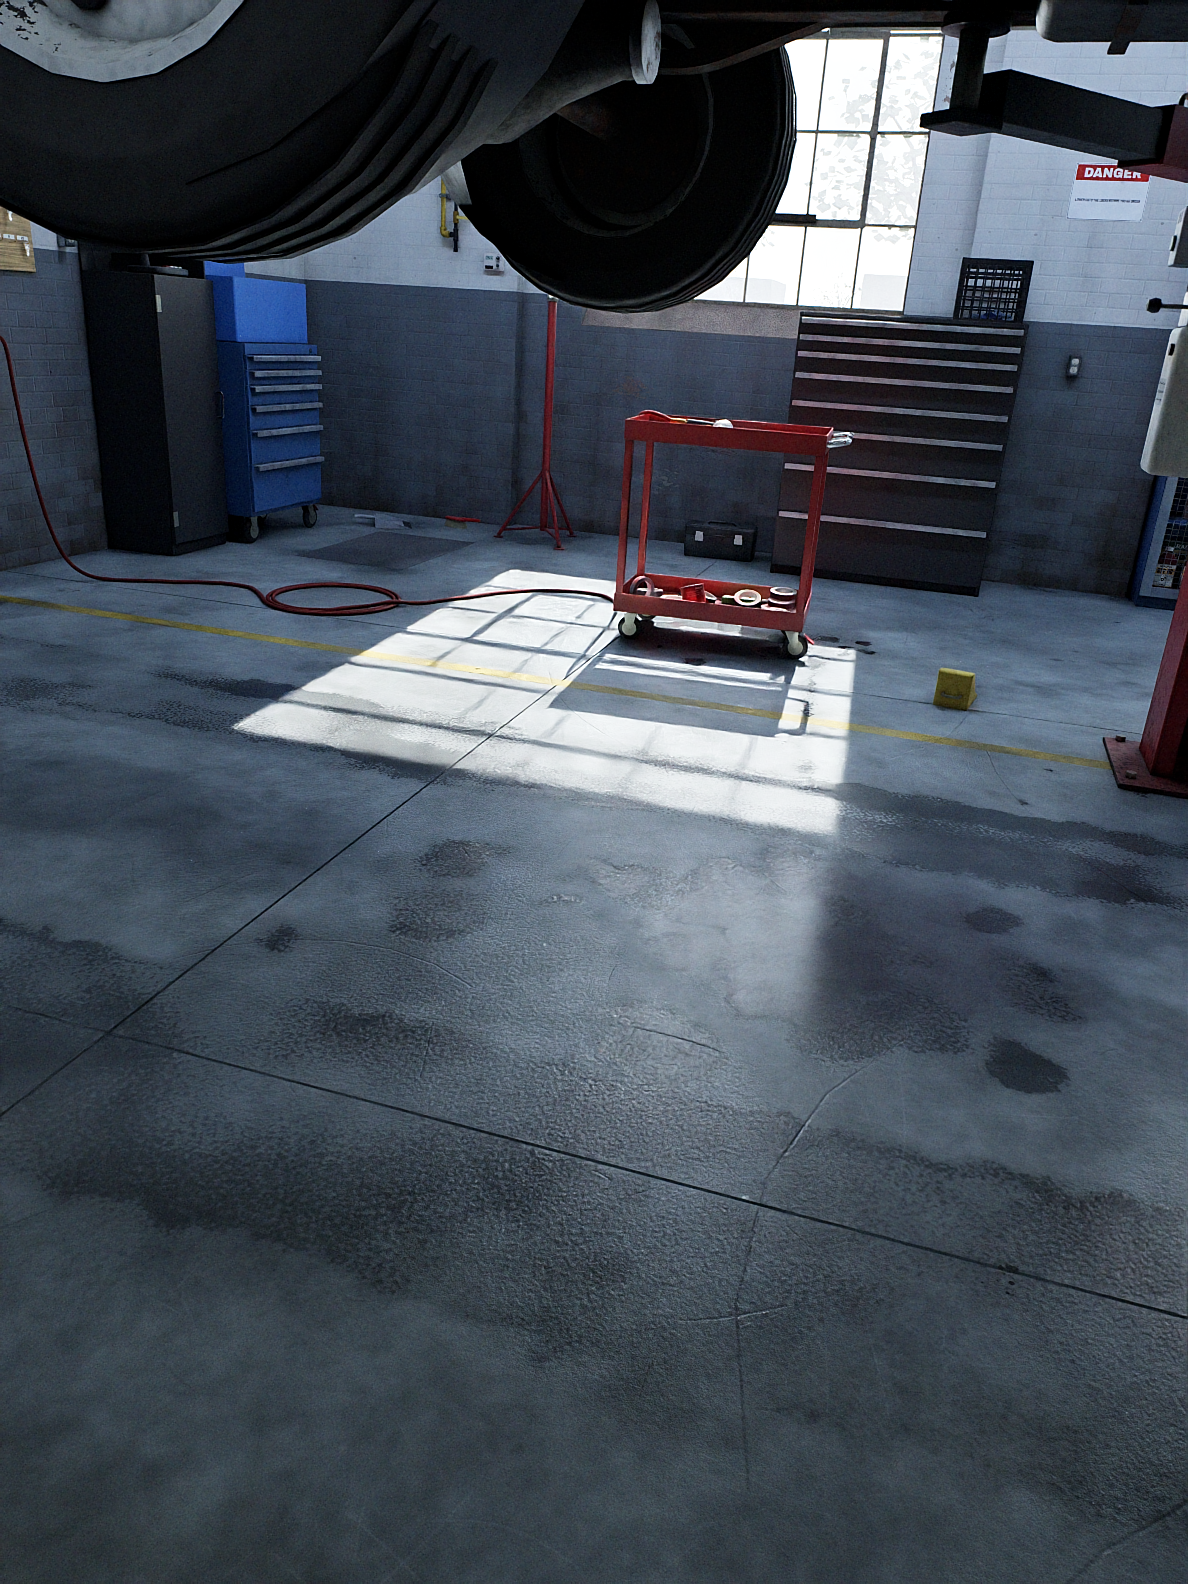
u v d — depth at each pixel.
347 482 7.241
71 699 3.481
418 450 7.021
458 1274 1.469
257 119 1.068
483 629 4.594
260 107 1.063
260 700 3.583
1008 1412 1.328
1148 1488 1.248
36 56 1.124
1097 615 5.601
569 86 1.820
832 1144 1.755
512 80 1.228
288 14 1.029
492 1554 1.137
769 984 2.179
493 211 2.654
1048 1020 2.124
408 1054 1.903
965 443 5.559
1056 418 5.899
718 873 2.623
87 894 2.347
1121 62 5.304
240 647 4.131
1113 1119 1.857
